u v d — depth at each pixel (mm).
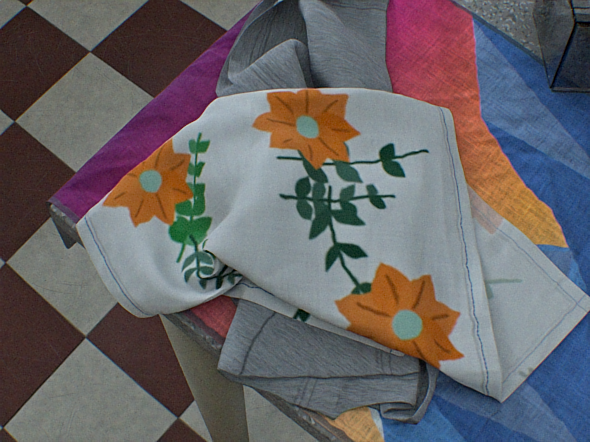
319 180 542
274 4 617
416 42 639
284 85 581
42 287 1388
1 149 1510
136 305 538
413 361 513
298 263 521
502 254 557
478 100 615
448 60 631
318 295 518
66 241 651
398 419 497
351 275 524
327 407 509
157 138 595
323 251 527
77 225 564
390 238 531
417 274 527
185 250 555
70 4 1668
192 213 564
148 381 1318
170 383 1317
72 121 1537
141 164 577
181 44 1619
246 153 548
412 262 529
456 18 651
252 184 526
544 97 618
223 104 571
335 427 506
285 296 517
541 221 570
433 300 525
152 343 1347
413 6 655
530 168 589
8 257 1412
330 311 516
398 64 629
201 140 562
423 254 537
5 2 1675
